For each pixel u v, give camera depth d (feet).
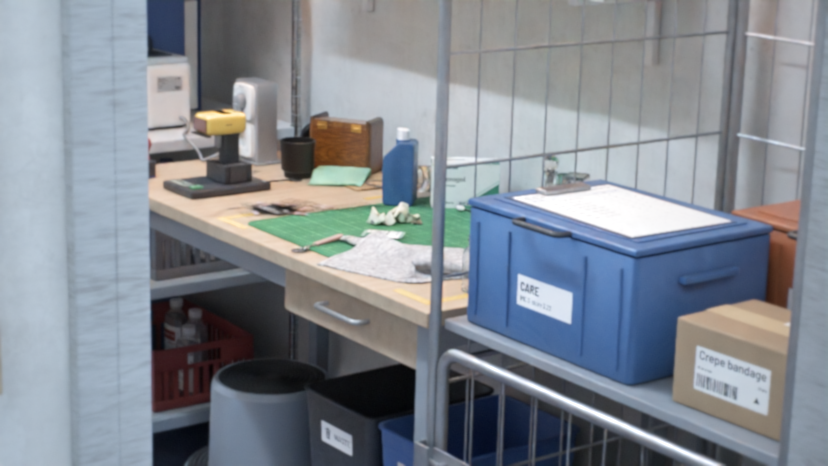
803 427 6.937
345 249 10.927
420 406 9.972
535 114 12.127
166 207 12.083
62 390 4.302
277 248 10.949
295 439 12.733
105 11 4.093
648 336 8.262
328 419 11.502
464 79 12.751
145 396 4.397
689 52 10.810
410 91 13.334
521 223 8.600
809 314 6.835
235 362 14.792
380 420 11.098
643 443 8.015
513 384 8.771
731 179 10.370
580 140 11.768
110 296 4.271
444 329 9.859
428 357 9.363
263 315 15.664
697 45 10.745
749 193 10.542
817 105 6.909
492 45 12.427
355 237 11.073
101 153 4.169
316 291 10.782
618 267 8.209
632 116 11.312
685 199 11.004
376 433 11.140
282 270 11.119
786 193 10.295
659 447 7.926
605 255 8.273
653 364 8.328
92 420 4.317
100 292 4.251
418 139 13.328
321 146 13.248
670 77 10.976
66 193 4.175
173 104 14.120
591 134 11.667
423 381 9.915
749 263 8.605
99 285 4.245
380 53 13.604
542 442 10.777
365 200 12.366
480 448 11.585
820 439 6.871
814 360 6.844
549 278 8.638
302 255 10.794
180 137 13.845
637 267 8.122
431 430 9.446
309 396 11.650
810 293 6.817
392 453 10.907
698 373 7.917
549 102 11.986
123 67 4.154
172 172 13.132
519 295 8.849
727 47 10.246
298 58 14.315
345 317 10.339
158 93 14.009
